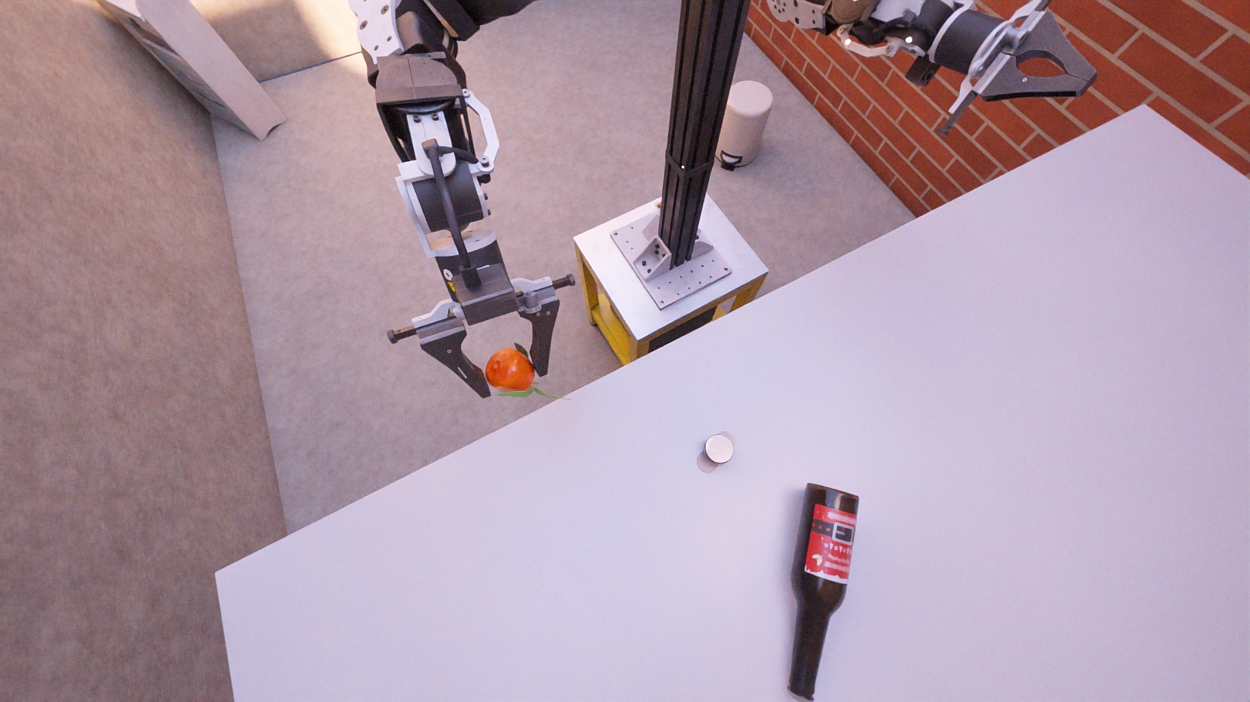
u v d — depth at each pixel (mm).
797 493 588
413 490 589
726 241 1087
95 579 780
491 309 348
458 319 413
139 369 1044
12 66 1077
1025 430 621
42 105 1110
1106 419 627
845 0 583
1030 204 775
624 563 555
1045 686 507
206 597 957
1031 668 513
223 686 909
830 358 663
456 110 391
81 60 1310
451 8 435
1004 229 754
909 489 590
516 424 624
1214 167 808
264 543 1171
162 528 931
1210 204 775
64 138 1129
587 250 1077
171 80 1732
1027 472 599
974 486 592
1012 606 538
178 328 1213
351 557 558
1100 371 655
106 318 1021
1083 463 603
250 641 523
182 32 1491
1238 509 581
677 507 581
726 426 623
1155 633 527
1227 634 527
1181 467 601
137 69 1553
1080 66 449
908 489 590
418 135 350
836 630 528
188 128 1698
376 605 537
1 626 646
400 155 383
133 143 1367
